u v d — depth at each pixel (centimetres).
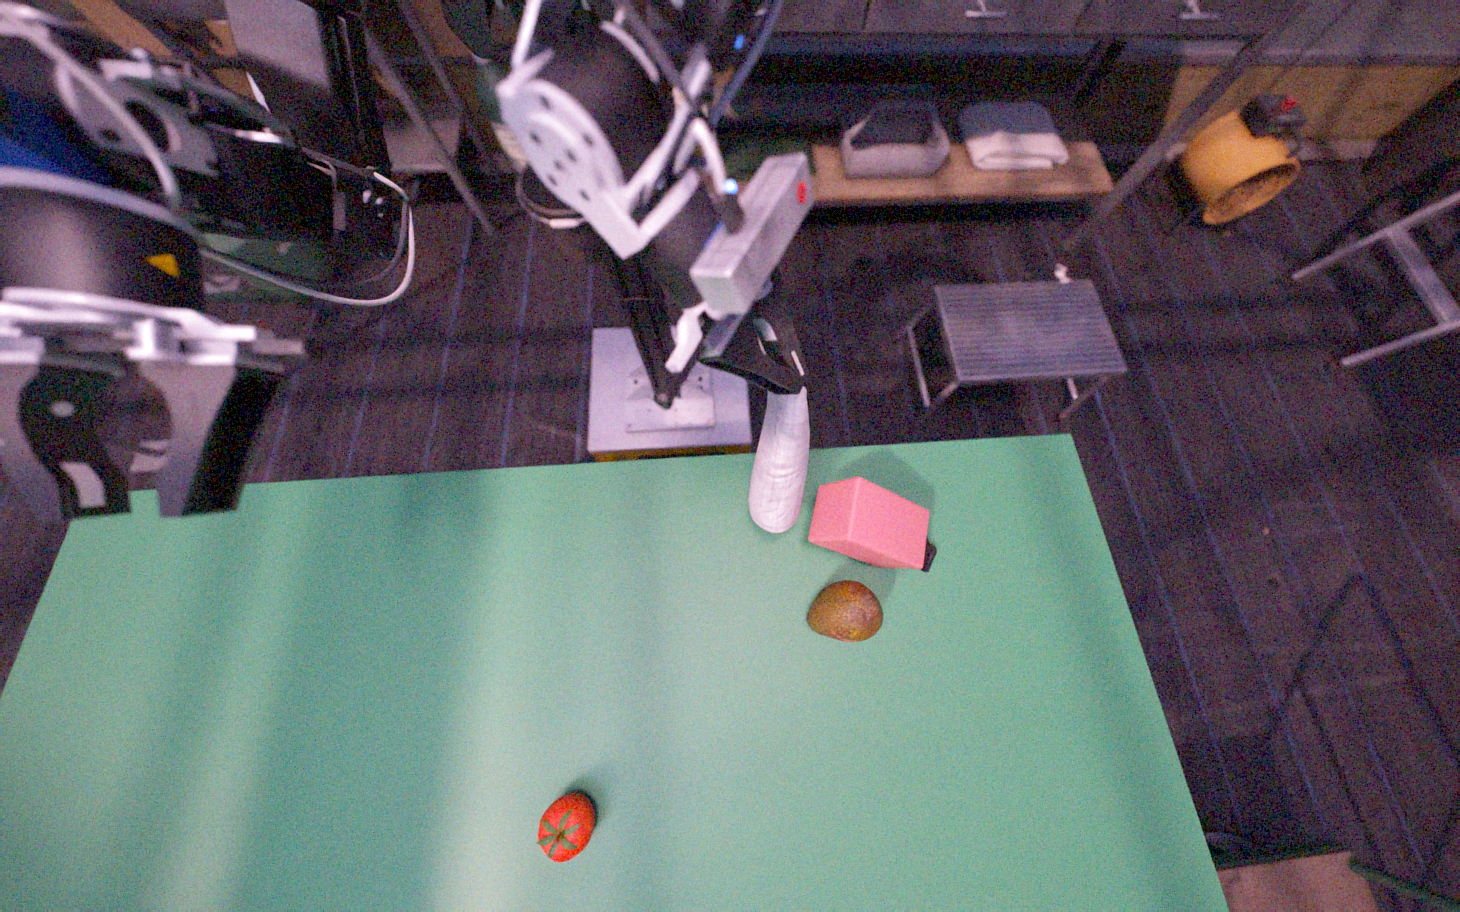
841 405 147.3
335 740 46.9
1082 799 48.7
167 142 21.0
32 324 18.9
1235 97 180.1
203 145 22.2
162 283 20.3
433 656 49.9
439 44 138.3
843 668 51.6
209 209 24.5
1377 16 238.3
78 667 47.8
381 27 133.3
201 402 20.2
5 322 18.4
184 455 20.3
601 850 45.0
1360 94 183.5
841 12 94.8
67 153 18.3
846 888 45.1
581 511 55.9
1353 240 183.8
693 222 21.7
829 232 170.7
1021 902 45.5
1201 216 183.8
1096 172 154.4
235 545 52.5
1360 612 134.0
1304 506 144.2
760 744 48.8
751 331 27.5
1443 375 164.0
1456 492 148.7
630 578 53.6
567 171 19.3
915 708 50.7
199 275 22.0
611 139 18.2
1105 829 47.9
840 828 46.7
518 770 46.8
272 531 53.2
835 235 170.4
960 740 49.9
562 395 143.3
